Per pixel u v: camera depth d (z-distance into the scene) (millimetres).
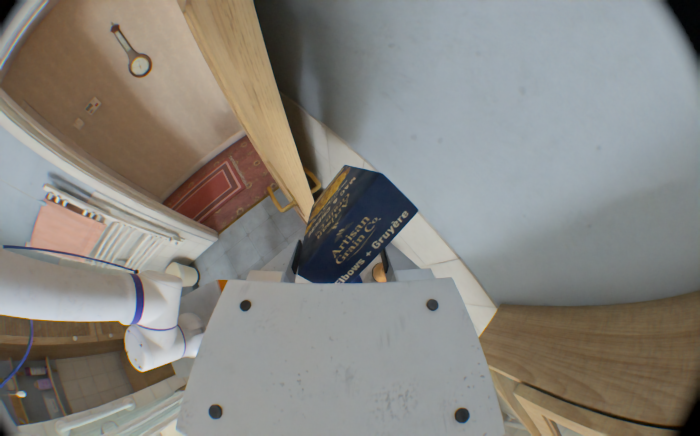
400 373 52
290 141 254
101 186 407
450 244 307
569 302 112
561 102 54
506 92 91
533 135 93
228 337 62
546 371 84
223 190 1712
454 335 61
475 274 285
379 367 55
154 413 320
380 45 150
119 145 835
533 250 150
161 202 1672
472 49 86
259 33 100
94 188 377
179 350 378
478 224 219
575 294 102
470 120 140
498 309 246
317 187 543
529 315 171
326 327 69
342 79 245
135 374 568
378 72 186
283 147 255
